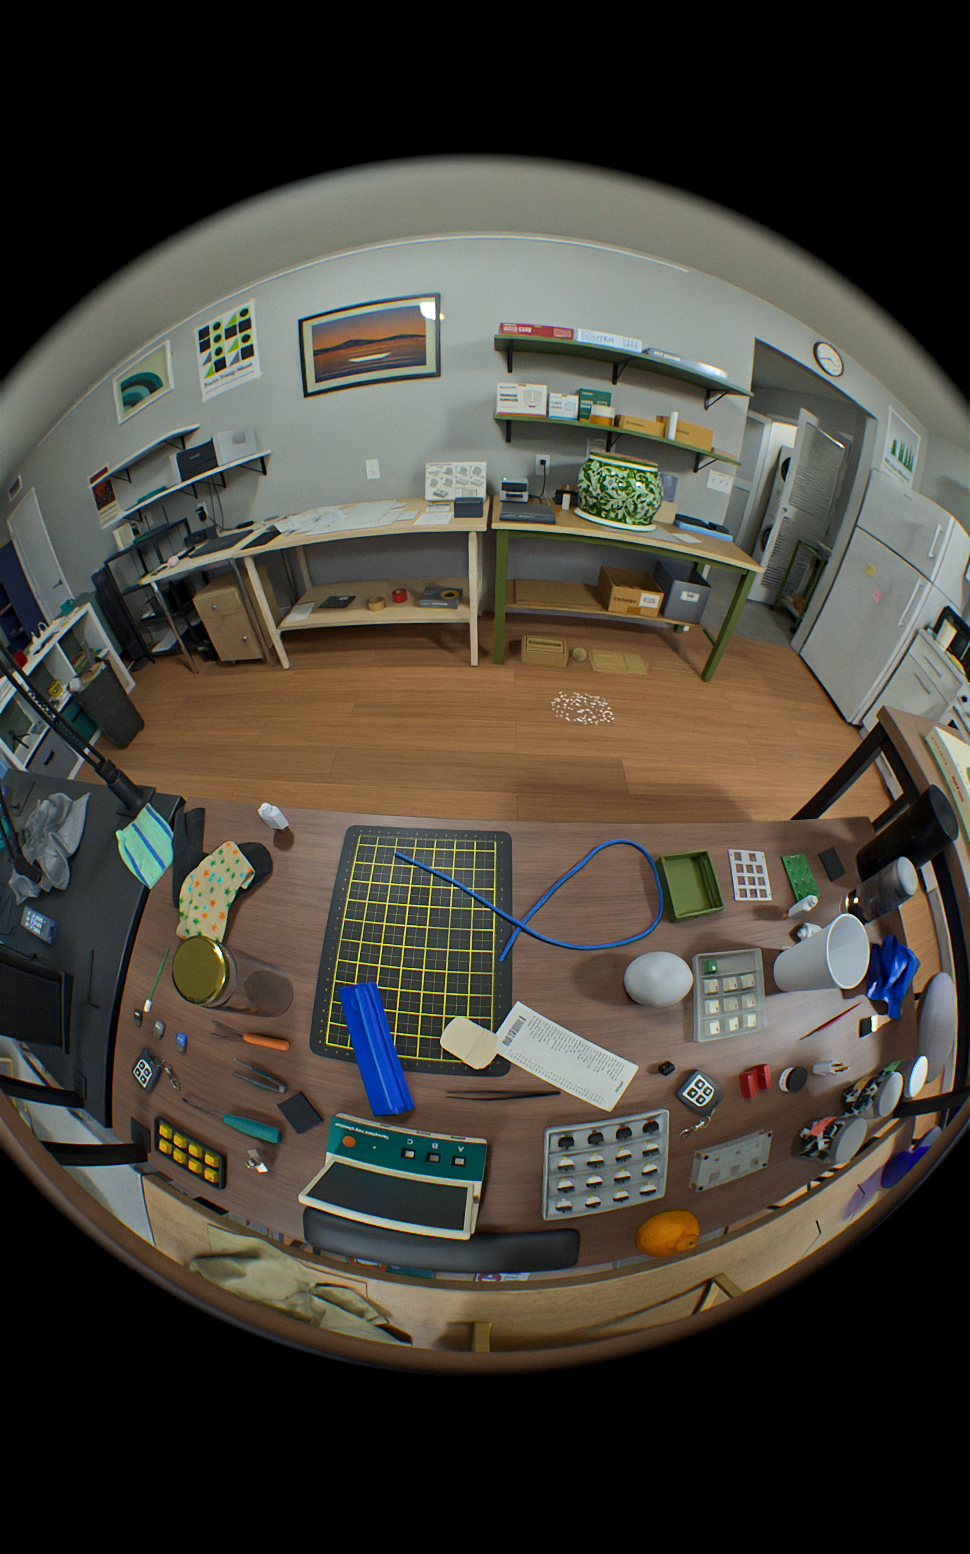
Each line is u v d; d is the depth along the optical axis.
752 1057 0.275
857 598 1.412
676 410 1.143
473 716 1.691
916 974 0.697
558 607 1.848
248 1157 0.204
